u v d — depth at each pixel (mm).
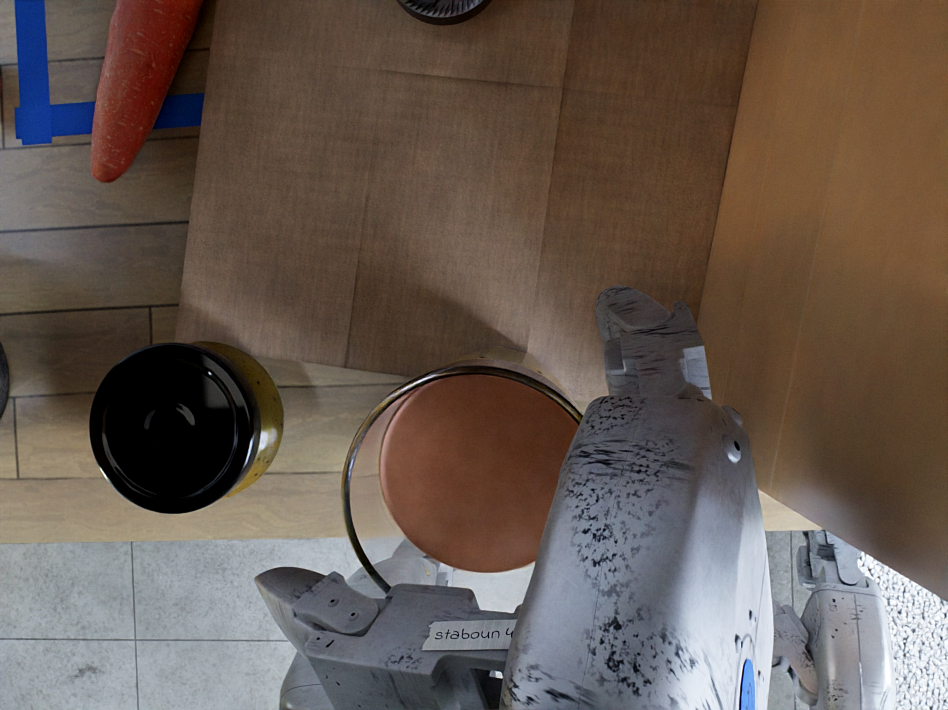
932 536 133
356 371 361
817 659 378
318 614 160
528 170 347
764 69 303
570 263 346
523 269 348
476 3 338
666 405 145
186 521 370
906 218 163
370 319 355
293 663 521
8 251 377
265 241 359
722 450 135
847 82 212
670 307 342
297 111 357
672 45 340
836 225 201
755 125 300
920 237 155
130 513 373
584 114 344
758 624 140
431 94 351
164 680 1218
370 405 361
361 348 356
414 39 351
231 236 361
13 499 379
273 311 360
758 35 323
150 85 343
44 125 374
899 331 156
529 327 348
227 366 314
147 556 1217
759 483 223
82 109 372
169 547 1213
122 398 318
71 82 372
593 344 345
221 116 361
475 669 154
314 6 355
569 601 117
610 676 106
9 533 379
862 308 176
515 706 112
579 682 107
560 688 108
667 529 118
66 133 373
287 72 357
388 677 140
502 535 240
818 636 381
